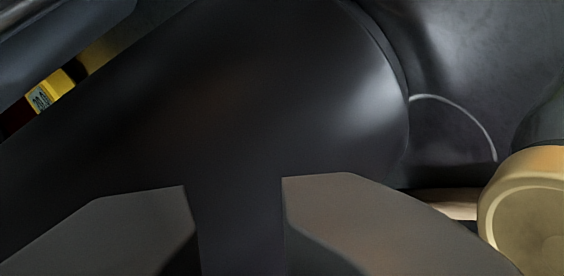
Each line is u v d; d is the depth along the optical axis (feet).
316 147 1.021
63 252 0.299
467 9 1.077
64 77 1.892
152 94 0.932
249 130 0.956
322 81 1.050
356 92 1.087
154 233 0.320
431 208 0.356
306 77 1.036
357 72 1.095
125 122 0.894
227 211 0.907
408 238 0.315
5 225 0.771
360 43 1.115
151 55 0.992
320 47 1.071
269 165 0.961
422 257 0.296
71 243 0.309
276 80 1.009
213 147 0.920
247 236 0.927
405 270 0.285
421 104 1.244
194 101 0.940
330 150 1.040
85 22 1.408
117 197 0.375
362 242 0.311
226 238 0.902
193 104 0.937
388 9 1.162
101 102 0.917
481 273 0.283
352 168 1.084
